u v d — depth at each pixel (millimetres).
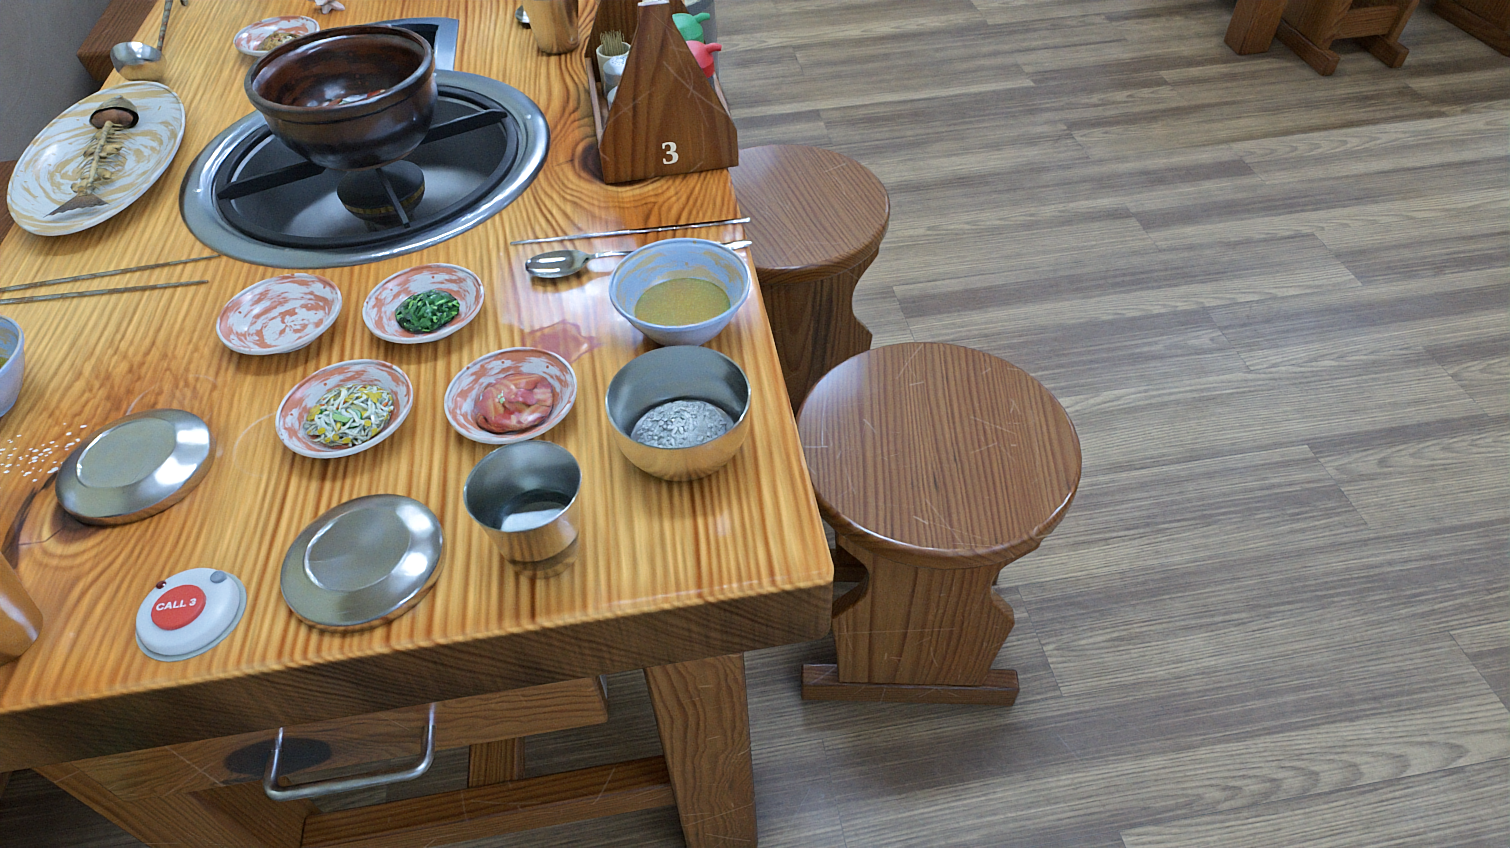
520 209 913
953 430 1075
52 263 875
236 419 730
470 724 693
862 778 1245
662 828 1209
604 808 1073
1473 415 1651
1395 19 2461
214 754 664
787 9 2846
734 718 902
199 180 954
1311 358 1759
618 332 786
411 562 613
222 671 584
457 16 1213
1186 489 1558
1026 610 1411
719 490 668
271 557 639
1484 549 1461
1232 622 1387
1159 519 1518
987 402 1103
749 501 660
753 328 784
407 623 601
